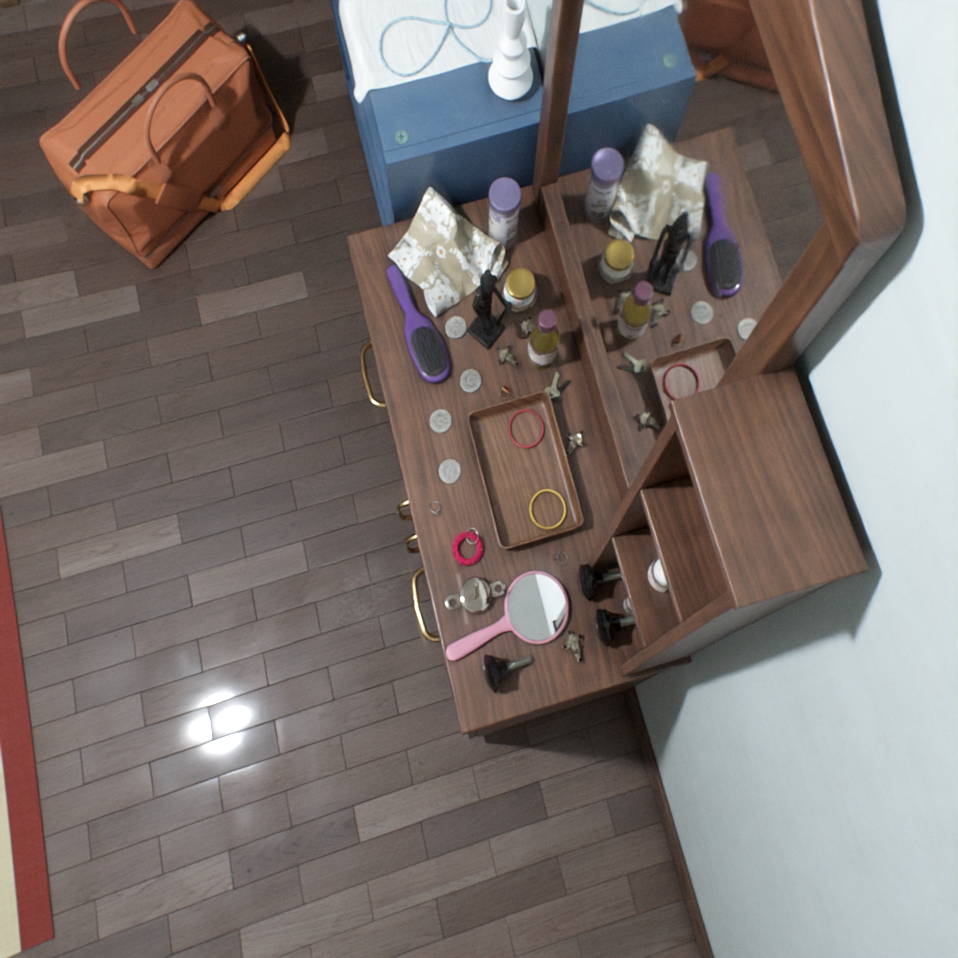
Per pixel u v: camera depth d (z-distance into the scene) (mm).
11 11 2716
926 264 712
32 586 2308
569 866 2155
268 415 2426
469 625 1571
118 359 2461
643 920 2130
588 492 1633
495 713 1535
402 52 1690
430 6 1714
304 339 2482
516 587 1578
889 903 1063
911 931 1027
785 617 1142
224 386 2445
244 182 2595
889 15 697
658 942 2120
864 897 1128
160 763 2205
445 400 1675
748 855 1569
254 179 2597
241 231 2560
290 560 2328
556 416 1669
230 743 2217
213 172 2460
